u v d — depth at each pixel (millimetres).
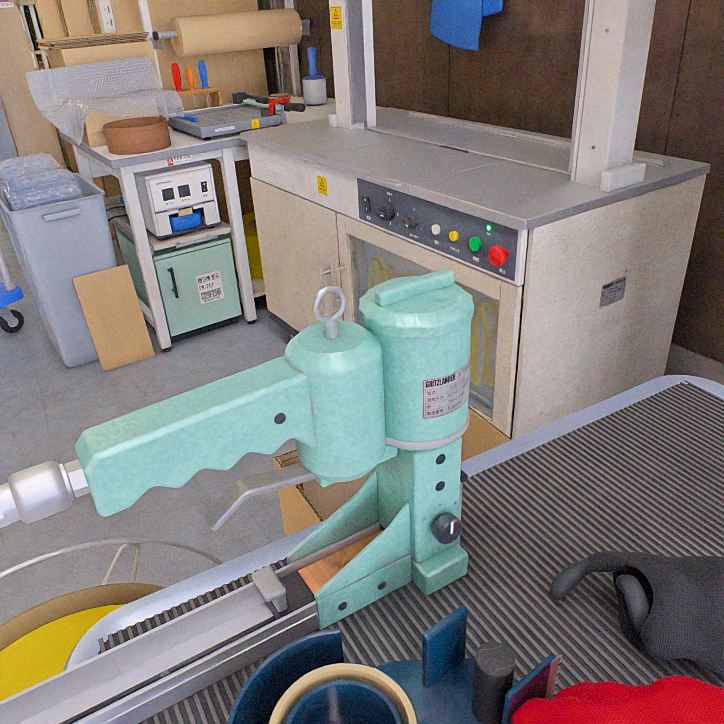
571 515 571
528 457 642
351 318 1922
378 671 391
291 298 2234
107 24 2731
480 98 2285
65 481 341
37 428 2109
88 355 2462
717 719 330
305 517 863
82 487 346
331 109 2739
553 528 557
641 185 1371
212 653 437
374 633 477
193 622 471
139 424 358
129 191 2197
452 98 2400
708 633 411
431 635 408
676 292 1645
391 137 1924
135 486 356
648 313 1606
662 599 422
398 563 496
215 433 370
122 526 1696
